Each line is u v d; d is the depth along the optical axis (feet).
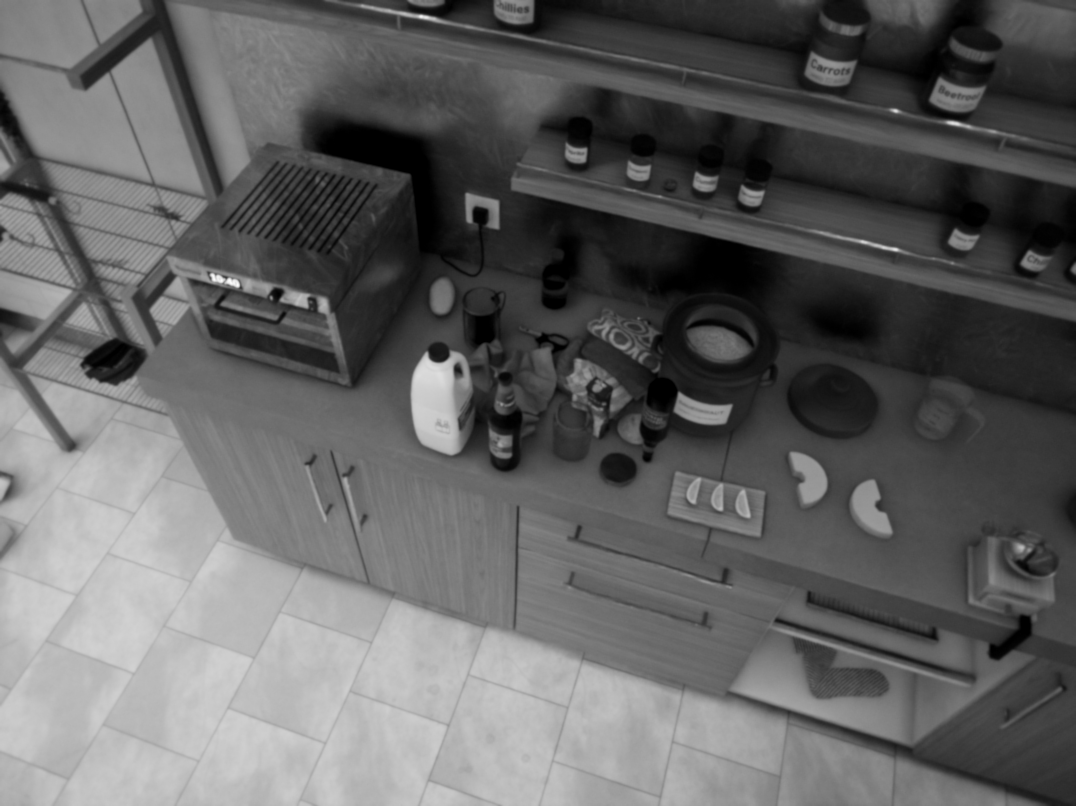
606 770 7.323
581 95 5.415
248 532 7.879
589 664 7.912
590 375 5.961
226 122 6.604
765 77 4.588
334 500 6.772
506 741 7.447
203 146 6.777
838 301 6.037
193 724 7.436
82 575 8.284
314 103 6.138
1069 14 4.189
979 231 5.159
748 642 6.427
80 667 7.712
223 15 5.790
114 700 7.538
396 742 7.408
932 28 4.448
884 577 5.253
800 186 5.371
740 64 4.664
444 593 7.528
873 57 4.660
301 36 5.727
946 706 6.593
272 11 4.914
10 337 10.189
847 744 7.526
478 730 7.498
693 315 5.555
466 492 6.000
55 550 8.441
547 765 7.332
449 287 6.630
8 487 8.877
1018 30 4.321
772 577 5.472
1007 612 4.986
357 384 6.073
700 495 5.540
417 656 7.902
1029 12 4.241
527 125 5.717
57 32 6.424
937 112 4.354
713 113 5.224
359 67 5.776
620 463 5.665
